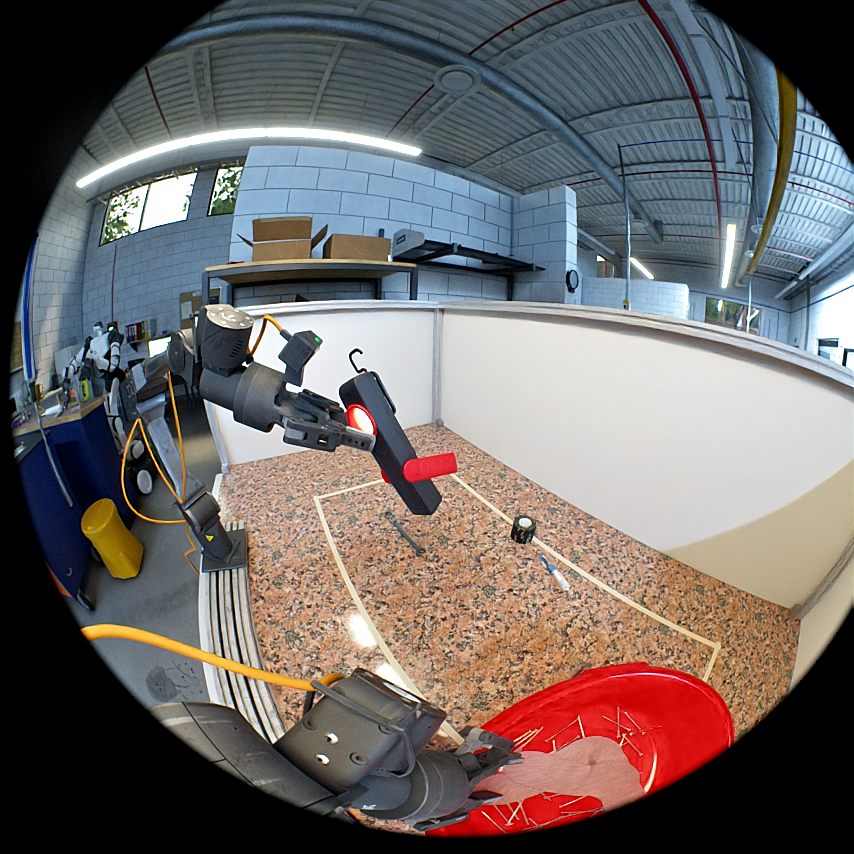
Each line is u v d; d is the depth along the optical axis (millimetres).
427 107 2703
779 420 236
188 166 1446
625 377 539
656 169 3212
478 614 377
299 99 1839
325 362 887
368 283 1831
